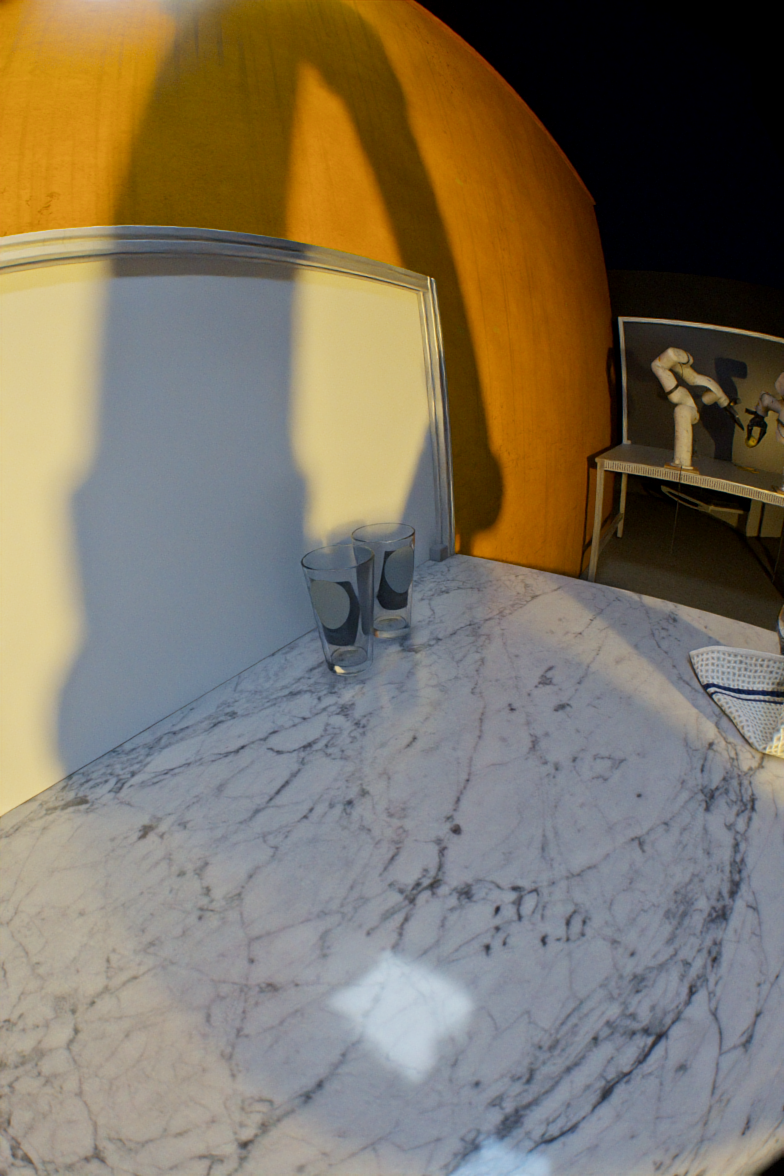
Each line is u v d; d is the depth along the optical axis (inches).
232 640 21.94
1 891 10.81
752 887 7.23
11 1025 6.27
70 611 15.44
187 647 20.04
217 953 9.68
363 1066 6.49
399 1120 4.98
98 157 10.06
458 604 26.75
